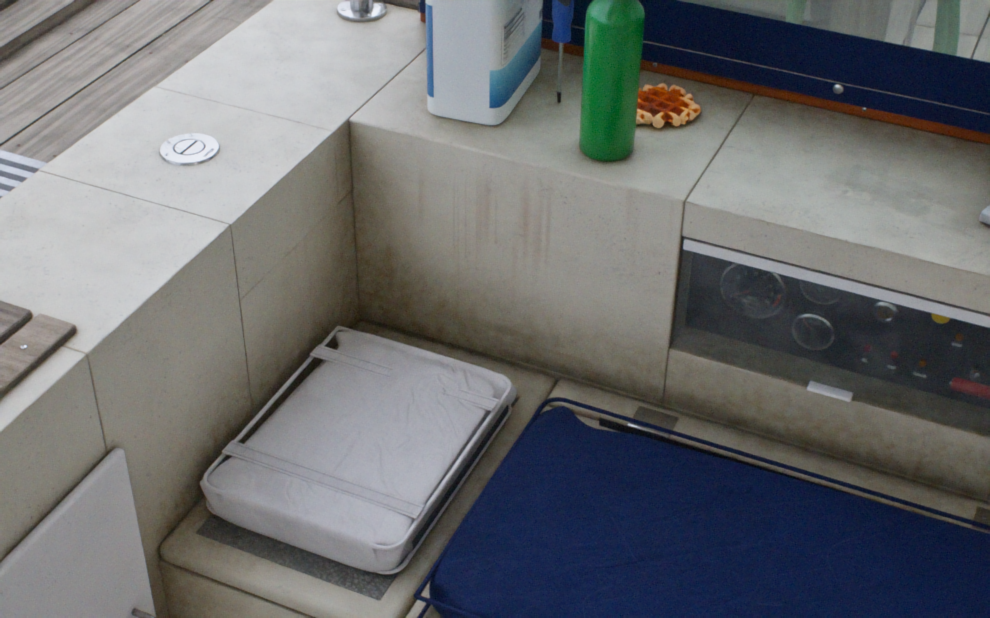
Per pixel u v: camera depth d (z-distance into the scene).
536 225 1.991
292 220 1.954
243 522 1.853
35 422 1.539
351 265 2.164
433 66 1.987
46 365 1.577
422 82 2.116
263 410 1.972
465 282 2.104
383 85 2.108
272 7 2.313
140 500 1.780
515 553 1.753
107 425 1.668
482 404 1.980
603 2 1.822
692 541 1.774
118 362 1.655
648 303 1.984
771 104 2.079
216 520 1.876
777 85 2.071
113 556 1.725
